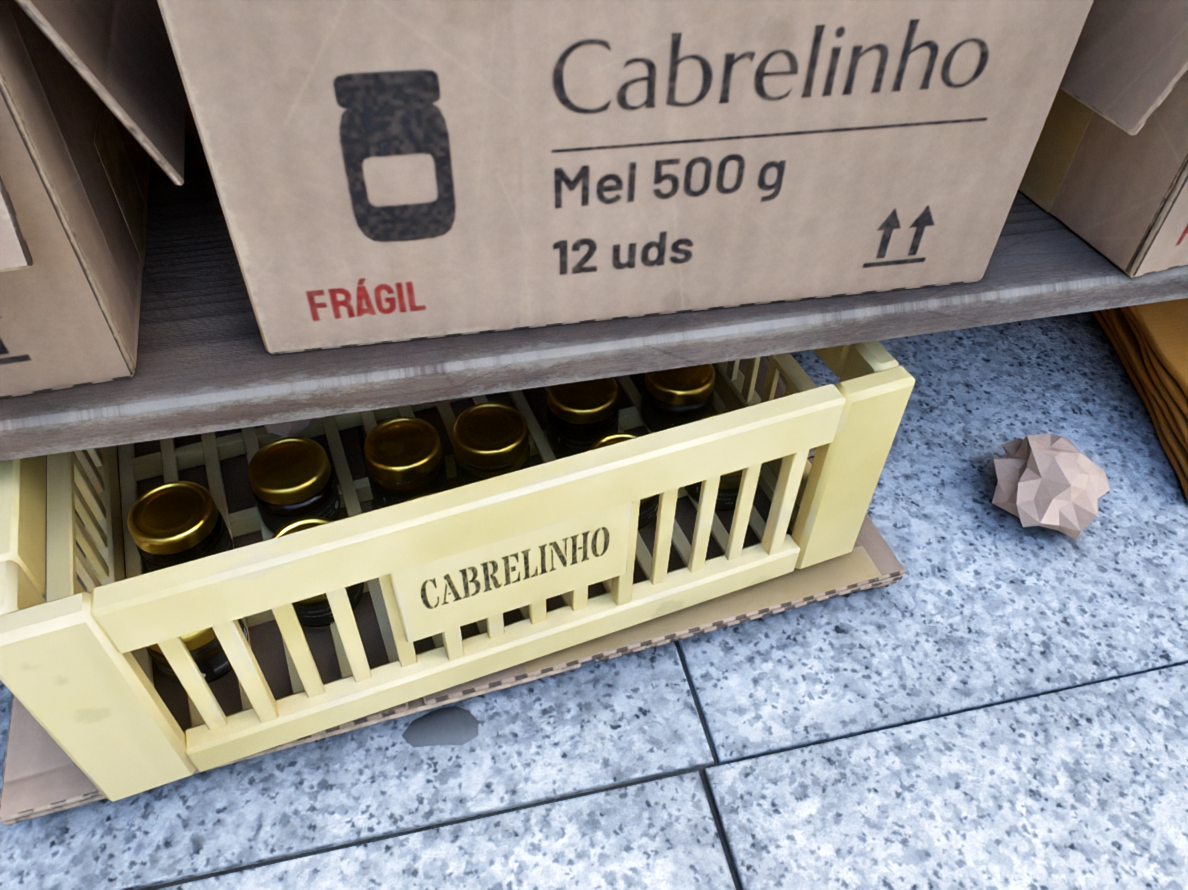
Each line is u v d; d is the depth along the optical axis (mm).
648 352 382
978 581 560
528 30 292
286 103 294
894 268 394
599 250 358
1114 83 365
